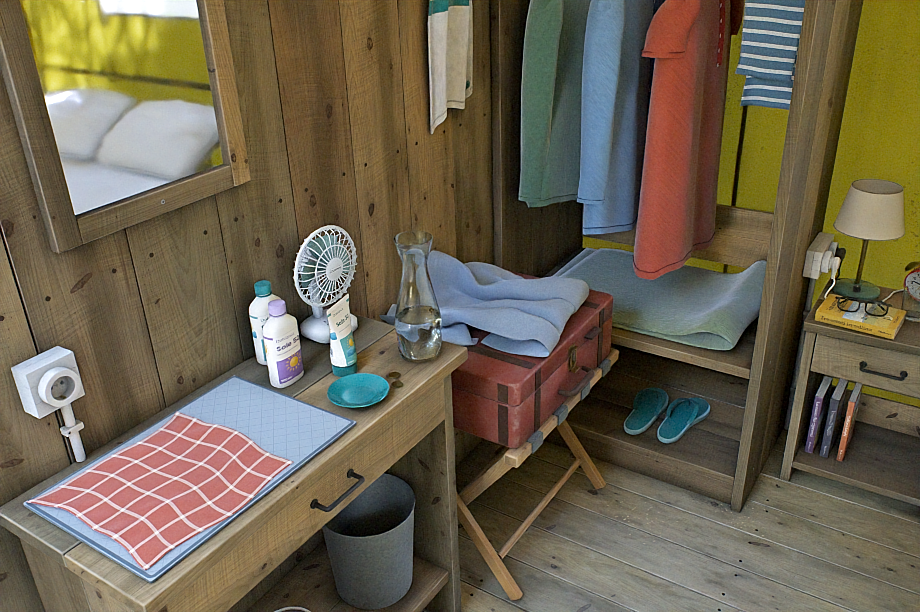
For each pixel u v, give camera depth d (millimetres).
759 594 2040
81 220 1265
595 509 2343
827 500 2340
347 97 1747
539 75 2118
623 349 2929
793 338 2413
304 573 1931
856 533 2218
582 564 2154
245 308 1631
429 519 1887
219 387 1555
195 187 1434
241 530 1217
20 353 1254
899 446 2428
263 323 1592
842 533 2219
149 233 1400
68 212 1244
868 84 2264
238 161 1502
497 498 2401
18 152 1181
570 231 2788
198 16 1374
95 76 1244
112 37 1253
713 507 2331
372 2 1743
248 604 1843
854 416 2382
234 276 1587
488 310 1897
